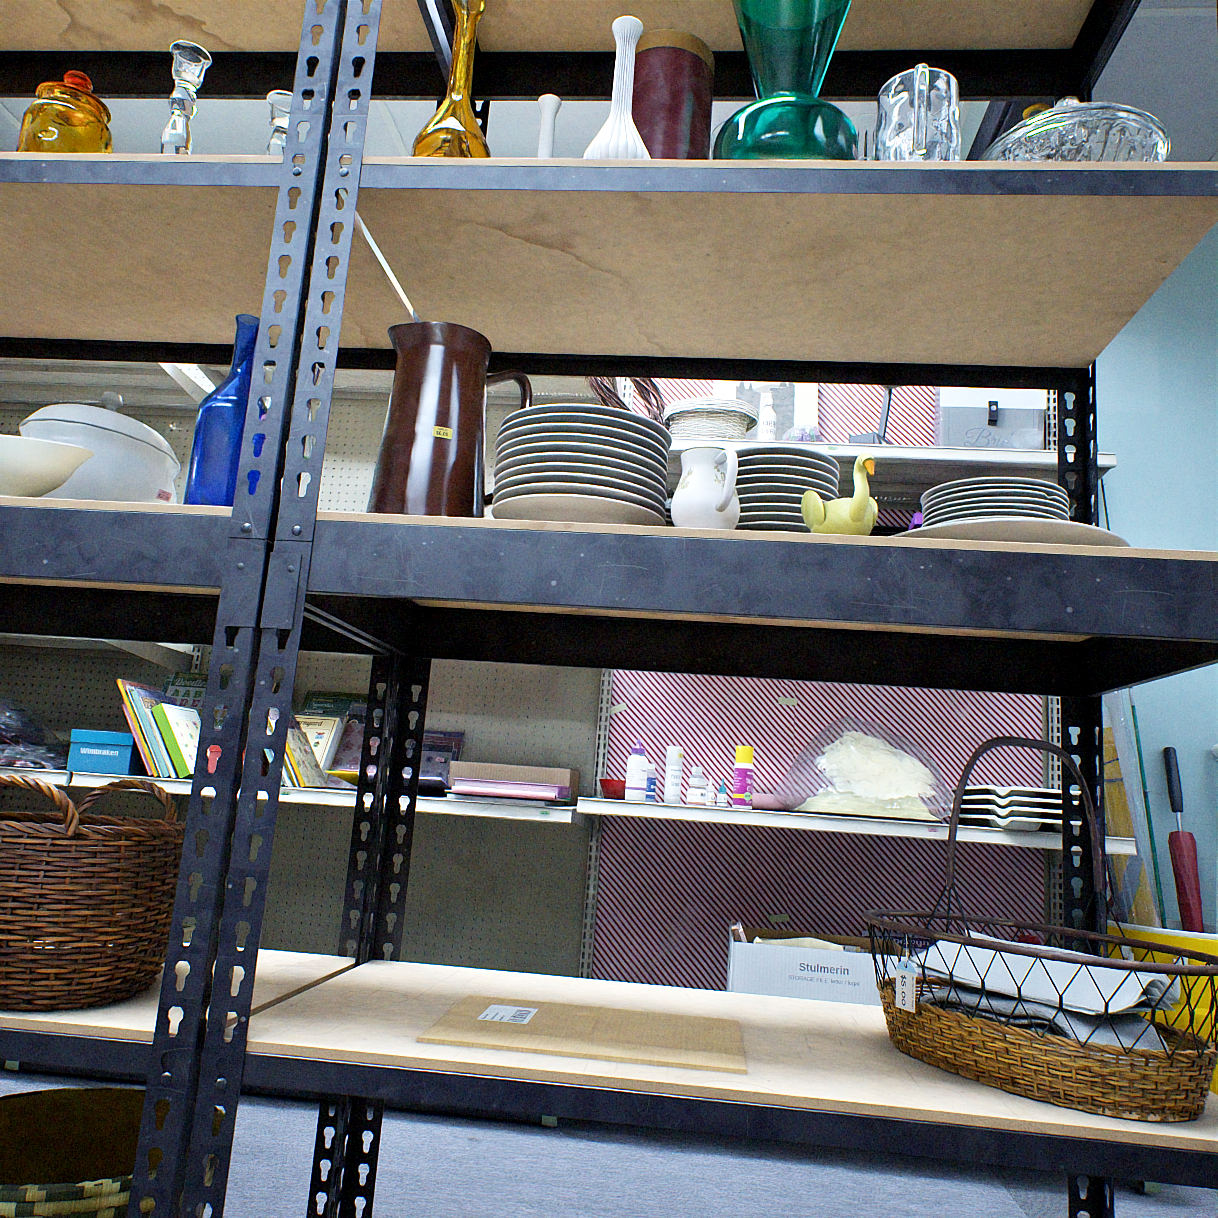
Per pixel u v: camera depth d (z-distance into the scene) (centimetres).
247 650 95.3
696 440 250.0
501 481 104.7
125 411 316.2
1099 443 293.7
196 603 145.0
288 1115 213.7
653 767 257.2
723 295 125.8
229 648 299.6
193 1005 89.4
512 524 95.6
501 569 94.8
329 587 96.0
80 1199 97.7
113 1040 89.6
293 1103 221.7
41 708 301.2
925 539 91.8
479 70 157.8
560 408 102.3
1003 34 145.6
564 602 93.6
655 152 116.8
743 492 109.7
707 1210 179.6
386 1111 220.7
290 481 98.2
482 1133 211.0
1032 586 90.1
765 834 275.2
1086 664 132.2
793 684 282.3
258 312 139.8
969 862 269.1
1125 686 118.4
